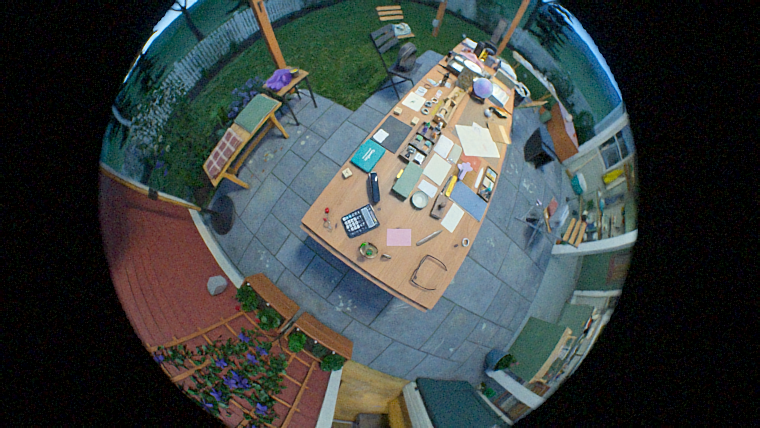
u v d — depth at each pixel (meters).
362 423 0.614
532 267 1.347
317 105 1.788
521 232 1.462
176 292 0.445
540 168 1.686
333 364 0.806
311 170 1.589
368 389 1.006
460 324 1.231
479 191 0.773
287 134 1.637
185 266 0.704
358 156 0.800
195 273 0.766
